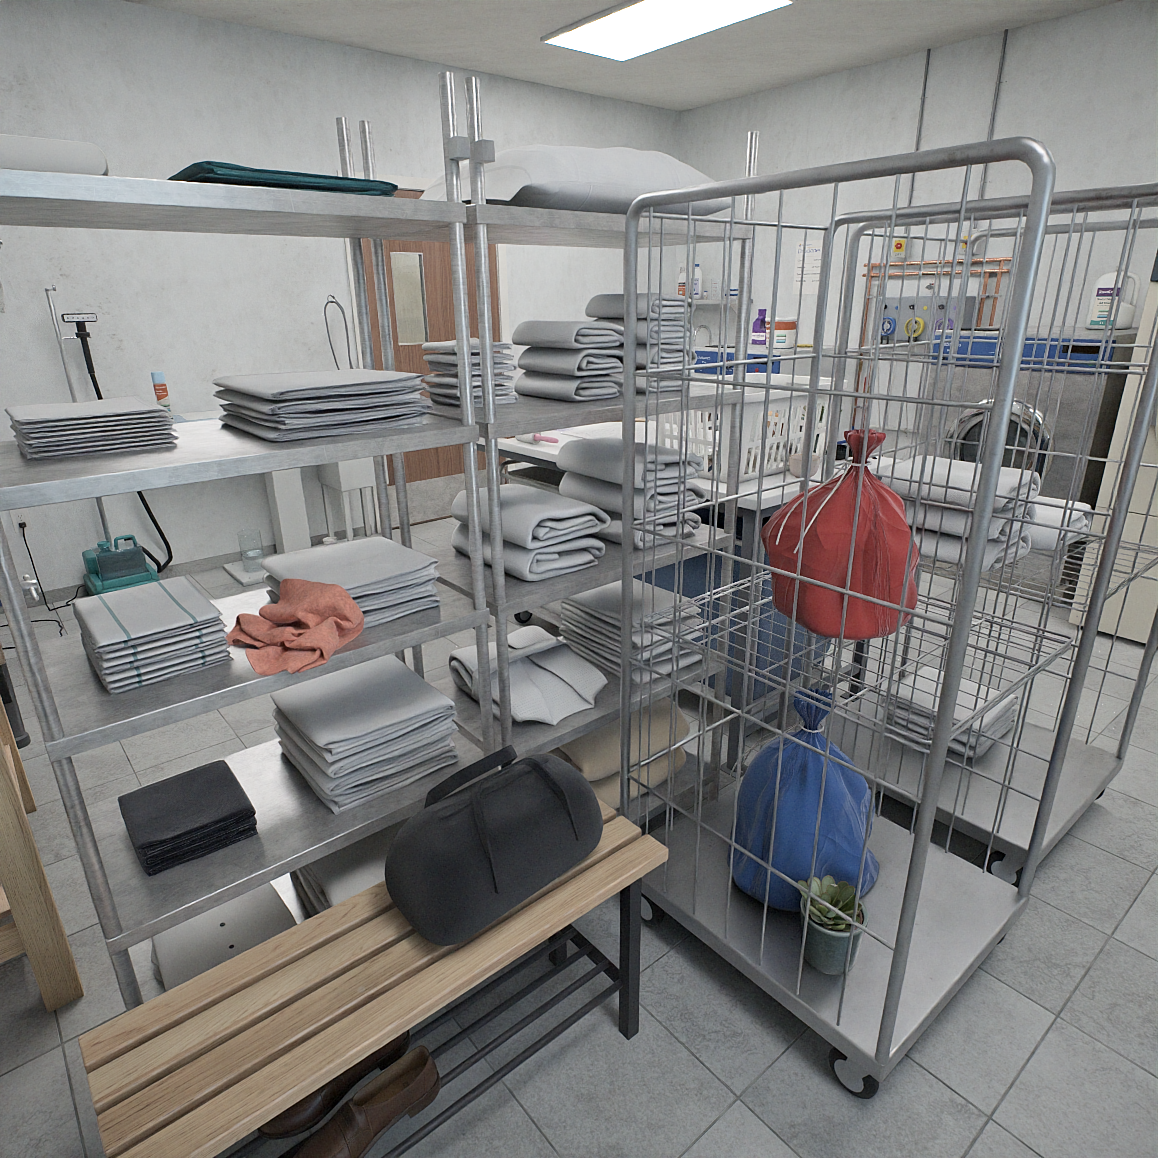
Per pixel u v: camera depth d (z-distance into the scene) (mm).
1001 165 4167
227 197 1013
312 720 1491
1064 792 2066
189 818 1372
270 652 1272
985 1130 1396
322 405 1239
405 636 1380
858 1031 1405
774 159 5195
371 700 1596
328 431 1258
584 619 2035
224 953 1532
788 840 1620
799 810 1620
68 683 1216
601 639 2000
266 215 1097
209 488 4260
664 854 1458
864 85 4623
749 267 1709
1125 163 3756
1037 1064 1514
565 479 1969
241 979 1192
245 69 3837
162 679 1220
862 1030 1407
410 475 5046
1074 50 3804
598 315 1809
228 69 3791
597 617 2017
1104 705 2818
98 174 937
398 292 6147
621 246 1888
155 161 3700
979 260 4325
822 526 1453
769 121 5157
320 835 1405
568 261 5402
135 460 1091
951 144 4333
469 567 1716
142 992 1511
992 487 969
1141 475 3102
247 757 1648
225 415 1398
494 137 4793
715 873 1793
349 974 1199
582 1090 1476
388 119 4350
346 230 1352
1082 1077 1488
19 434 1142
